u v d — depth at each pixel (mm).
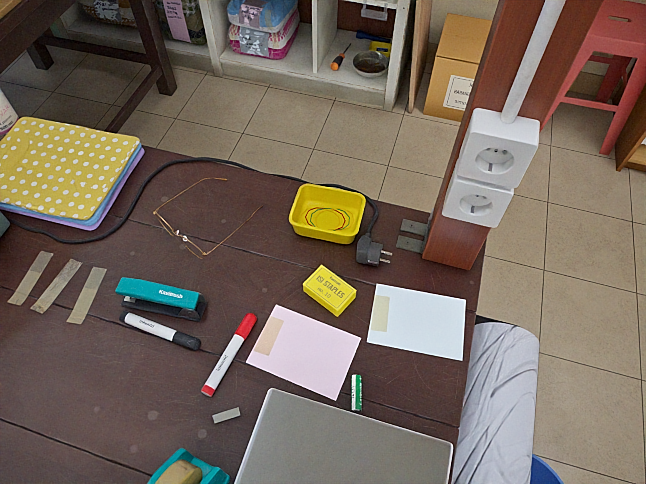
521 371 747
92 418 661
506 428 698
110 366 702
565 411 1367
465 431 717
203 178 899
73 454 635
